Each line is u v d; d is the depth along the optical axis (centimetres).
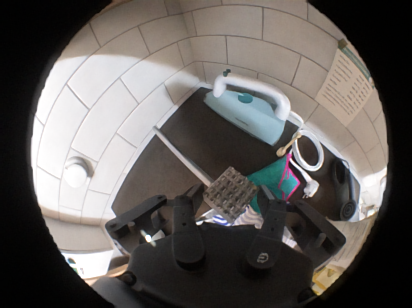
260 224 18.8
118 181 28.2
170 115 37.8
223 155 29.1
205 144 31.0
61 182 7.3
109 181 24.5
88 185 17.1
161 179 28.6
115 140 22.7
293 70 16.6
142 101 25.2
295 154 25.2
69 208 8.9
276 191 21.1
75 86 6.1
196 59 30.4
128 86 18.8
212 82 37.6
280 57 16.0
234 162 27.9
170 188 27.3
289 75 18.6
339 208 15.0
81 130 12.1
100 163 20.1
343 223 7.4
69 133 8.9
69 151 9.8
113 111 18.7
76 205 12.0
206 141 31.4
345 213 10.7
